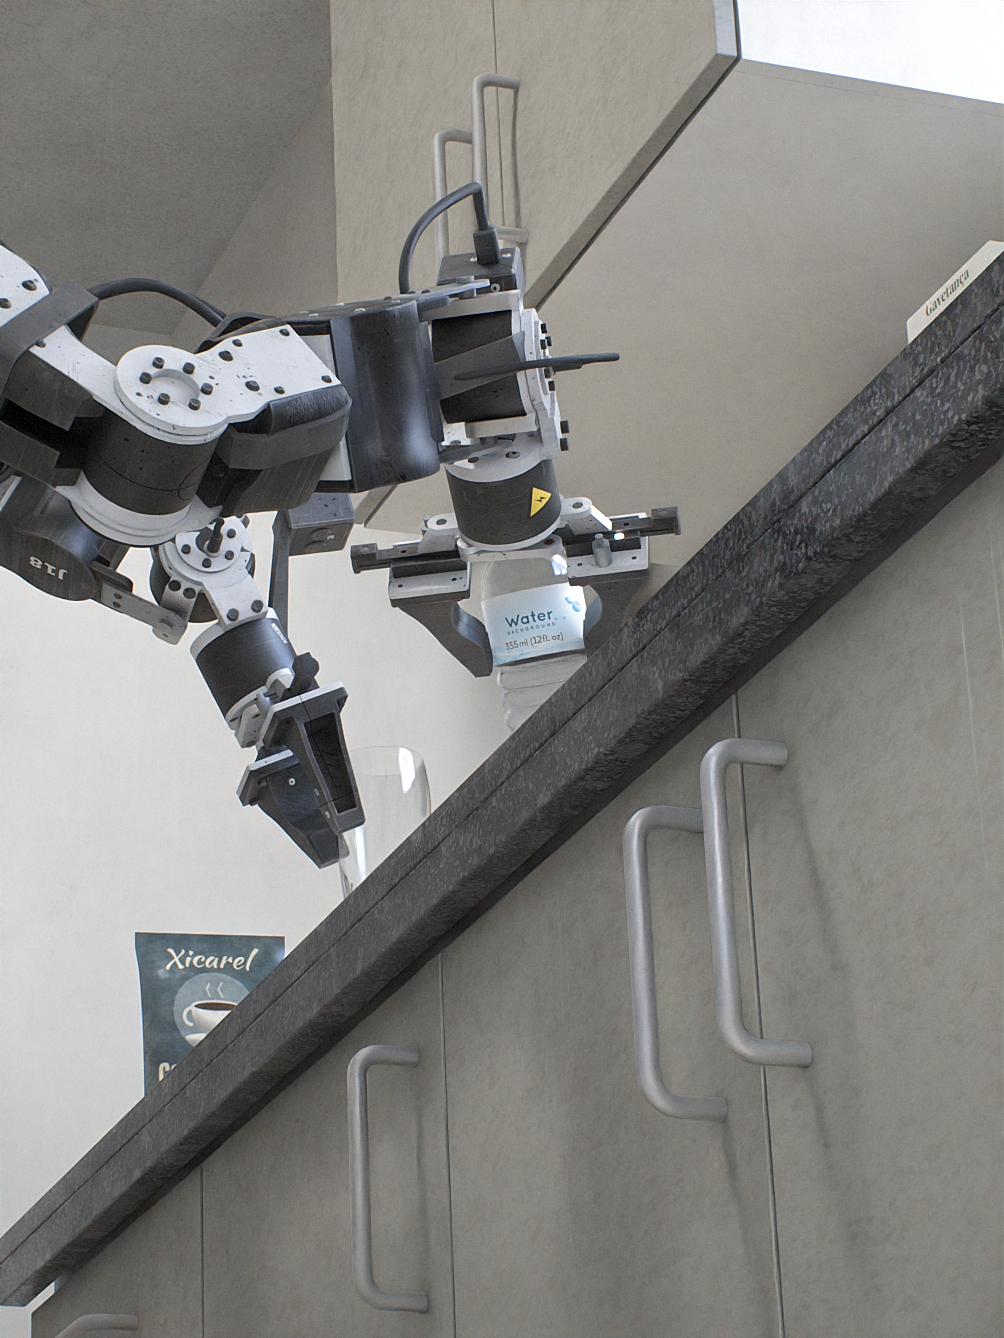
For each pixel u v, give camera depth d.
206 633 2.131
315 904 2.891
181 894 2.853
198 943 2.576
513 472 1.857
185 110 4.255
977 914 1.290
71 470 1.702
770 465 2.806
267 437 1.707
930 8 2.331
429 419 1.799
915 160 2.384
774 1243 1.419
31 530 2.131
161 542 1.720
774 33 2.277
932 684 1.342
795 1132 1.411
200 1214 2.169
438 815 1.774
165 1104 2.183
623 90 2.400
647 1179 1.542
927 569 1.356
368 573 3.028
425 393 1.796
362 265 2.906
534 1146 1.669
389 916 1.827
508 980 1.724
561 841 1.725
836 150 2.368
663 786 1.571
